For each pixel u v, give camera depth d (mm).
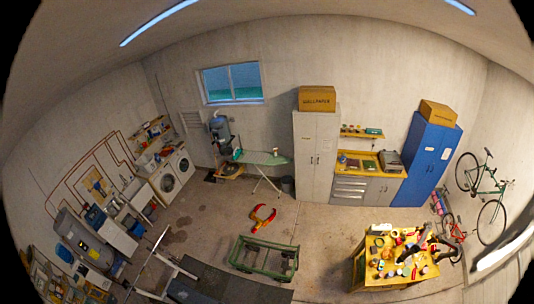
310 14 1687
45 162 818
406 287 1312
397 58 1677
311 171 2637
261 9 1282
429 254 1157
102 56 819
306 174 2702
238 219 2942
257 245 2231
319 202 3060
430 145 1779
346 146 2718
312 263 2156
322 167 2533
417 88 1794
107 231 1726
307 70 2170
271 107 2661
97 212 1736
